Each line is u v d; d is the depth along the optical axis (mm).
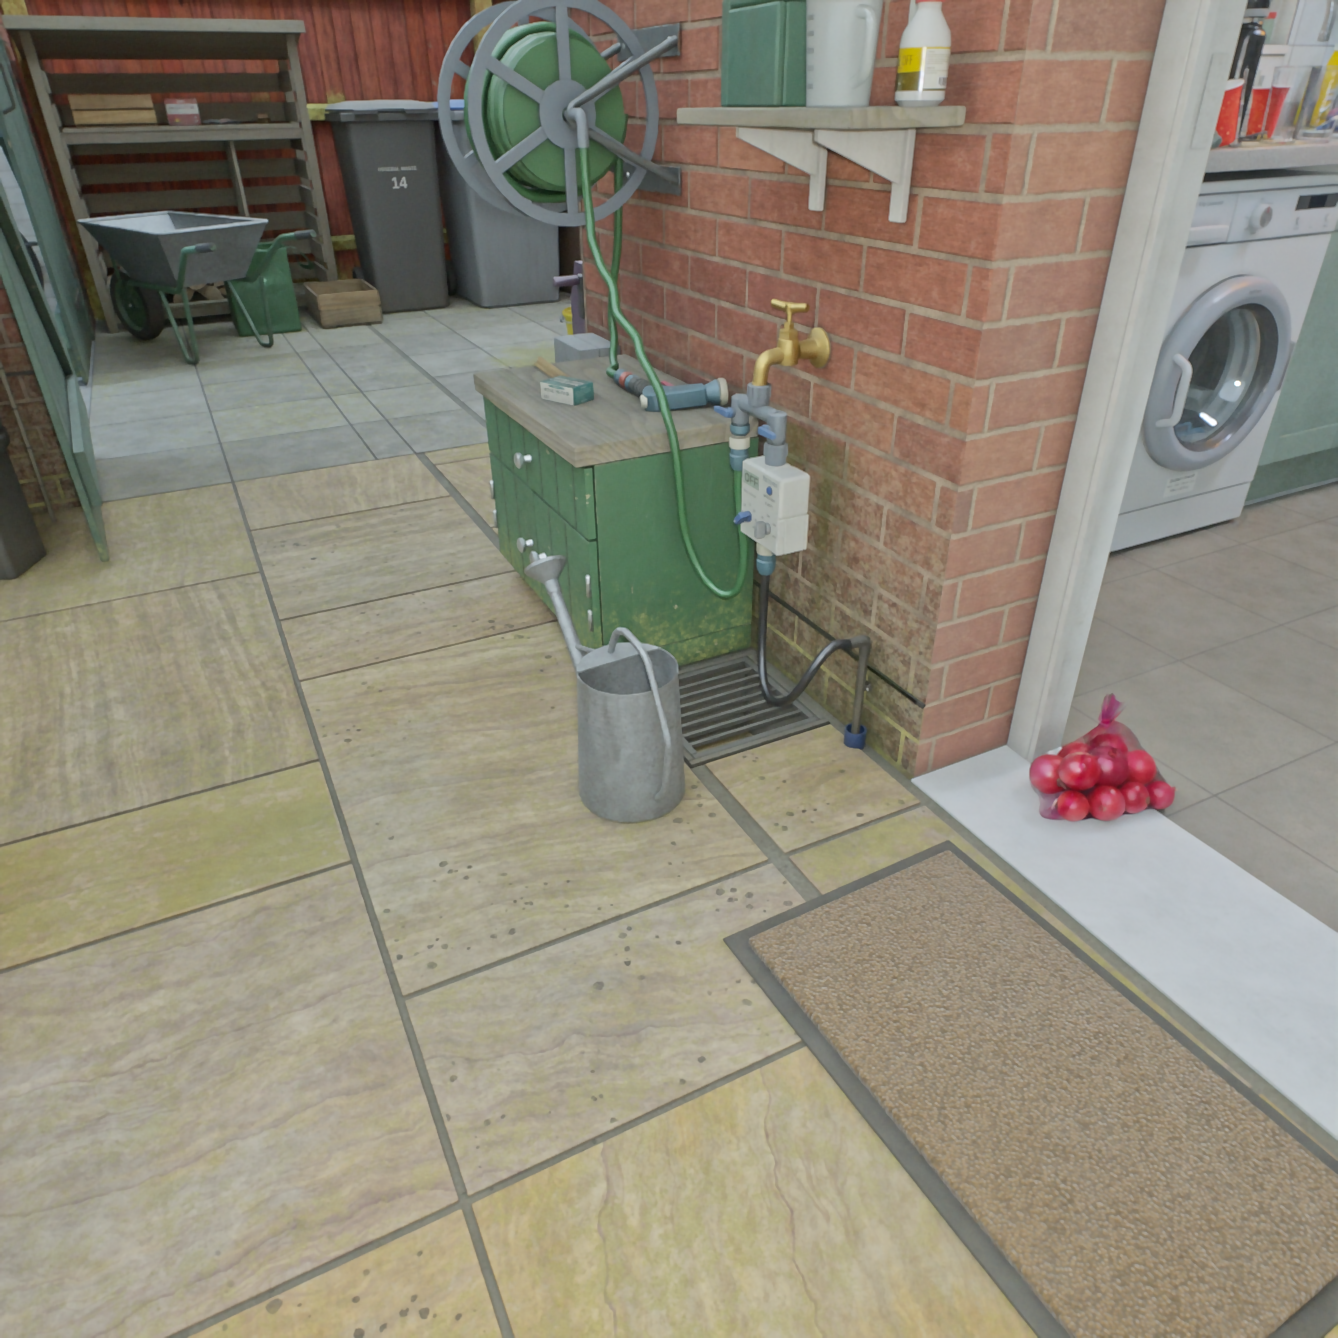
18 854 1496
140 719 1822
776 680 1911
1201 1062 1130
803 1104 1108
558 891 1411
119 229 4103
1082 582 1511
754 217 1645
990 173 1173
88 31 4407
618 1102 1113
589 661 1510
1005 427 1349
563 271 5791
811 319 1572
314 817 1563
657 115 1790
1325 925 1335
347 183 5172
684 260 1900
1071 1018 1186
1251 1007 1217
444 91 1786
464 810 1575
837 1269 951
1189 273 2063
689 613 1914
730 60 1373
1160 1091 1098
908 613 1531
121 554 2498
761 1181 1030
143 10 4843
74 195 4619
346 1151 1065
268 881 1435
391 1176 1039
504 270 5336
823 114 1136
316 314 5047
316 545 2533
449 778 1651
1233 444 2338
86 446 2445
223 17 4997
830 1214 998
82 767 1691
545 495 1892
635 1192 1021
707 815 1557
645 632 1886
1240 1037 1179
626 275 2155
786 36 1258
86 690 1915
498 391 1960
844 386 1536
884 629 1600
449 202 5400
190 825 1551
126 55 4758
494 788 1625
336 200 5615
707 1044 1180
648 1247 972
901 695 1602
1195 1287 917
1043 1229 966
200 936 1344
